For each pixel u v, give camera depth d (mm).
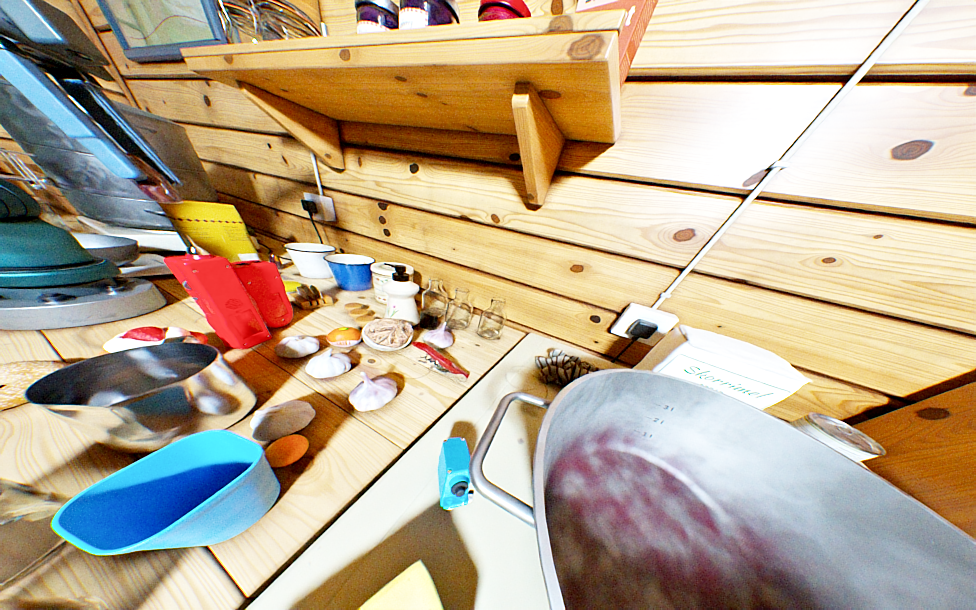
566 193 390
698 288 373
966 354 284
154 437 192
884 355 316
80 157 450
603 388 223
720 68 262
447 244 555
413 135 458
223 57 343
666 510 204
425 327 486
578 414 216
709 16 247
